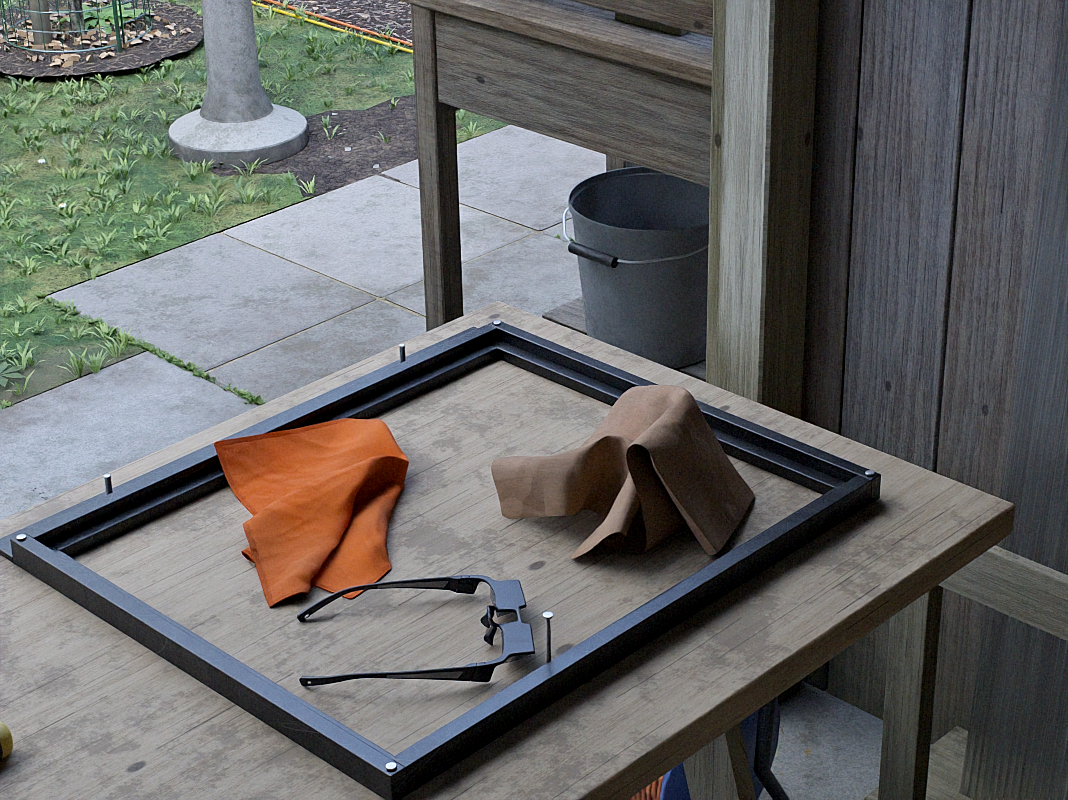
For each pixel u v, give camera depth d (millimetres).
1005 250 2357
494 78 2981
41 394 3699
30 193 4565
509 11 2905
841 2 2399
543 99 2924
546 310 3970
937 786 2556
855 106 2438
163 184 4548
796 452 1805
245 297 4051
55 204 4505
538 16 2881
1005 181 2325
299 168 4666
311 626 1617
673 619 1600
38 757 1475
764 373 2567
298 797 1429
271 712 1493
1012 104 2283
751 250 2501
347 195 4514
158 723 1508
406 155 4725
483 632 1604
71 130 4918
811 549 1702
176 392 3695
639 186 3372
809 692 2854
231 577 1682
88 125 4947
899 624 2396
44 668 1573
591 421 1907
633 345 3249
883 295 2505
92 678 1560
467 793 1430
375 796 1429
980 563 2258
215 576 1684
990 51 2280
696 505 1695
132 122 4959
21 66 5272
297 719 1470
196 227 4374
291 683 1549
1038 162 2285
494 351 2019
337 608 1638
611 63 2807
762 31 2372
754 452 1824
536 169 4627
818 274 2567
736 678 1544
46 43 5417
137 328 3935
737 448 1834
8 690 1549
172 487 1789
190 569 1694
